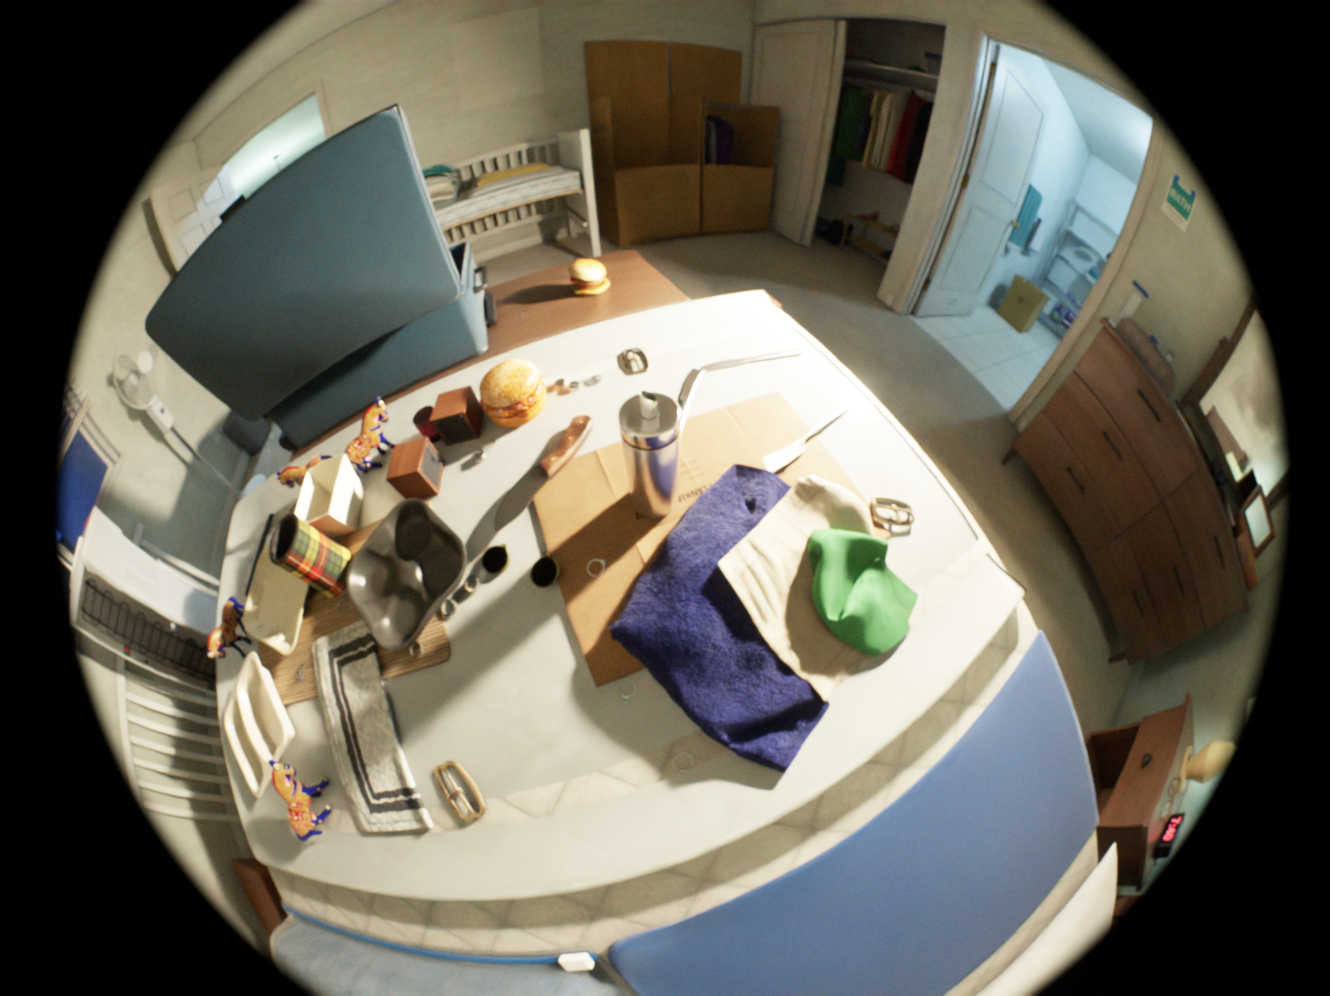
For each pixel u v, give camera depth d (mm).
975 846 185
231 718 181
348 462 419
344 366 544
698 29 1047
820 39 828
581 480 473
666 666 328
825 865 218
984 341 1791
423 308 525
